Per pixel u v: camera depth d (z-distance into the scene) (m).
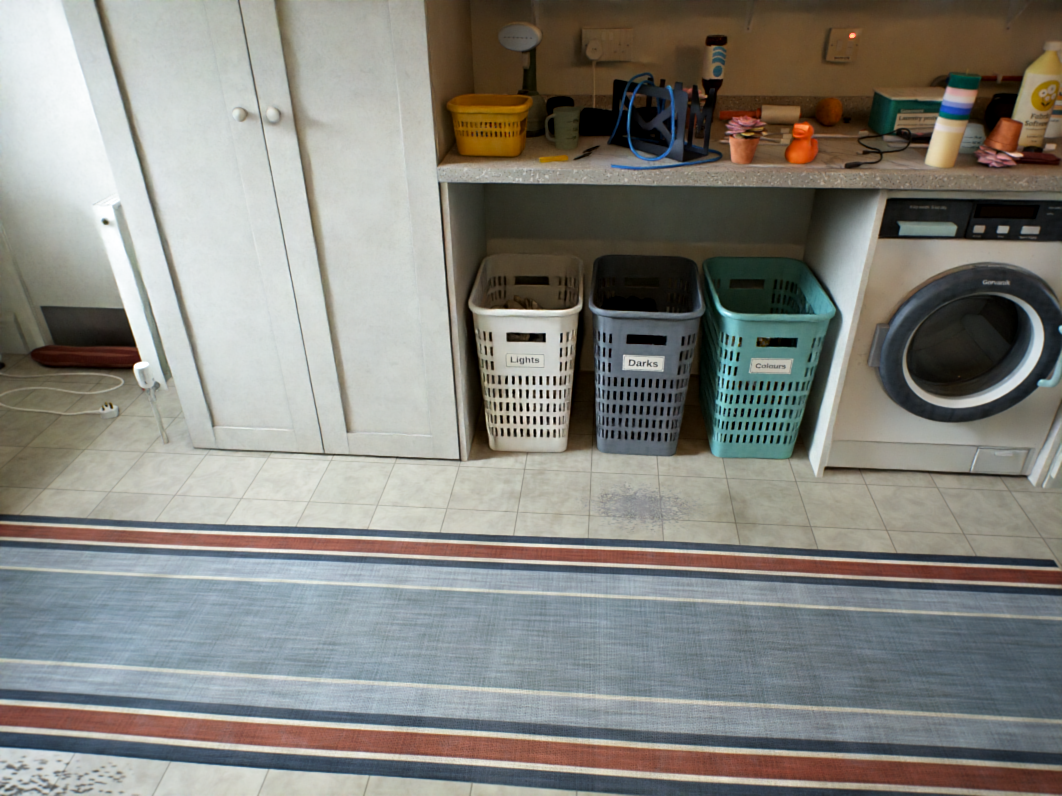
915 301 1.949
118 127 1.897
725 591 1.876
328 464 2.346
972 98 1.724
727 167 1.829
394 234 1.989
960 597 1.851
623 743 1.529
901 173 1.773
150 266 2.091
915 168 1.798
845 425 2.200
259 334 2.182
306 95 1.825
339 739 1.544
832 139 2.056
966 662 1.688
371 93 1.810
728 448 2.328
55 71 2.430
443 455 2.340
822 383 2.237
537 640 1.754
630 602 1.849
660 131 1.878
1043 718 1.567
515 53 2.283
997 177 1.757
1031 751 1.504
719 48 2.111
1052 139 2.033
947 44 2.171
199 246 2.056
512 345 2.169
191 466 2.345
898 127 2.051
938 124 1.776
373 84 1.799
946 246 1.905
